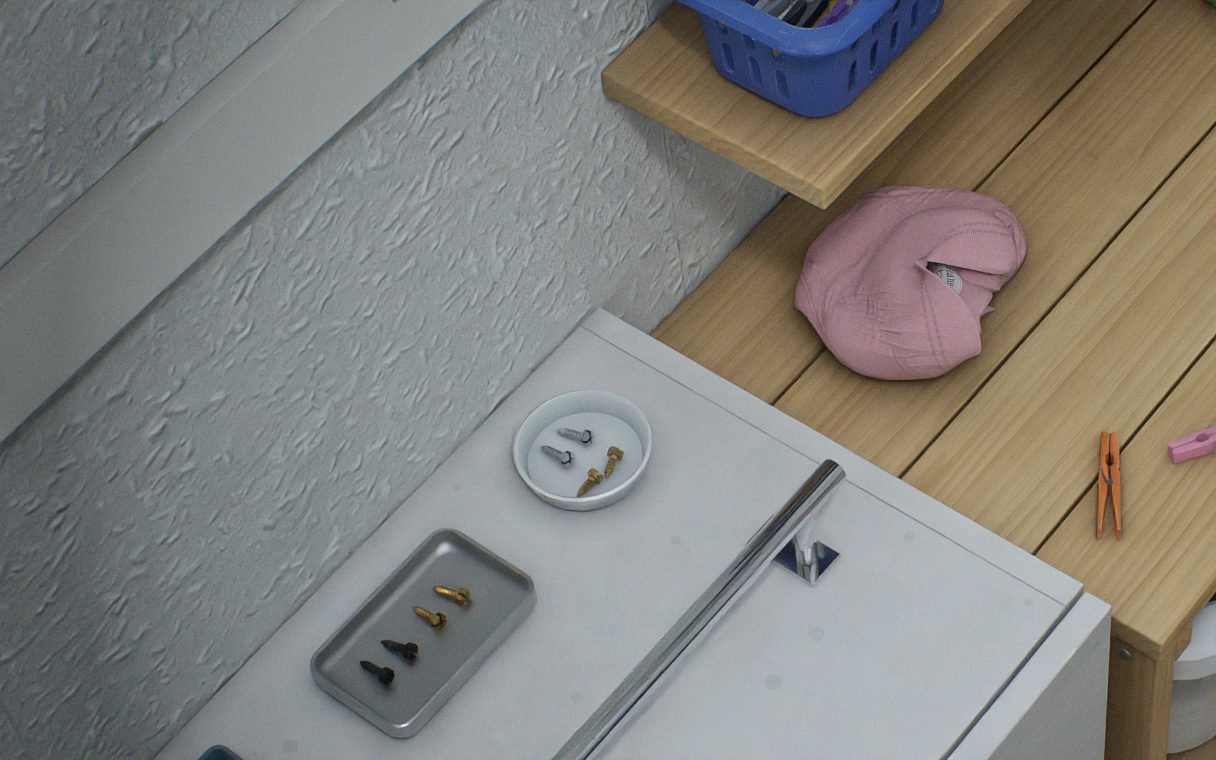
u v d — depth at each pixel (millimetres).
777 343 1778
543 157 1597
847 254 1772
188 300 1383
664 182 1723
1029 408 1741
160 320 1371
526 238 1622
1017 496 1700
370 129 1447
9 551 1348
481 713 1545
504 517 1626
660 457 1649
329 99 1375
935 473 1712
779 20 1502
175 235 1321
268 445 1498
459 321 1602
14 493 1332
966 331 1701
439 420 1632
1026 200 1845
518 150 1573
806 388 1755
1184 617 1646
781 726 1535
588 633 1575
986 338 1775
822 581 1593
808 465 1643
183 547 1473
